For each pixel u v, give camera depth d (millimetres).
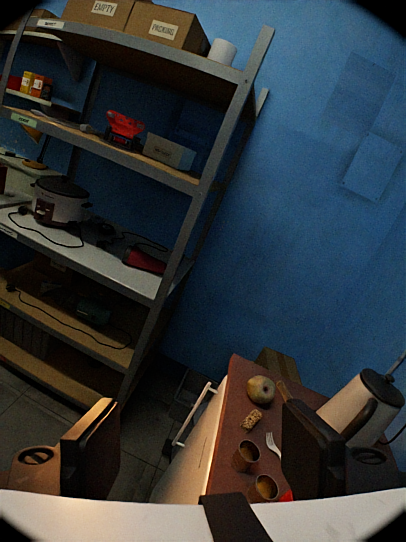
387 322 1029
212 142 1357
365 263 1384
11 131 1561
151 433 1458
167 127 1377
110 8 842
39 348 1391
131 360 1146
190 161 1225
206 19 1170
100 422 87
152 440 1423
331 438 73
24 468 58
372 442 570
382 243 1321
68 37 949
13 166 1415
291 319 1571
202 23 1179
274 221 1417
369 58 1080
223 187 1276
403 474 61
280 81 1201
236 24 1153
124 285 1040
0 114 919
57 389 1325
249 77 728
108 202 1579
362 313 1236
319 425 82
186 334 1757
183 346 1792
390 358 921
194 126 1349
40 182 1167
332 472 68
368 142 1203
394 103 1120
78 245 1173
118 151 880
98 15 857
